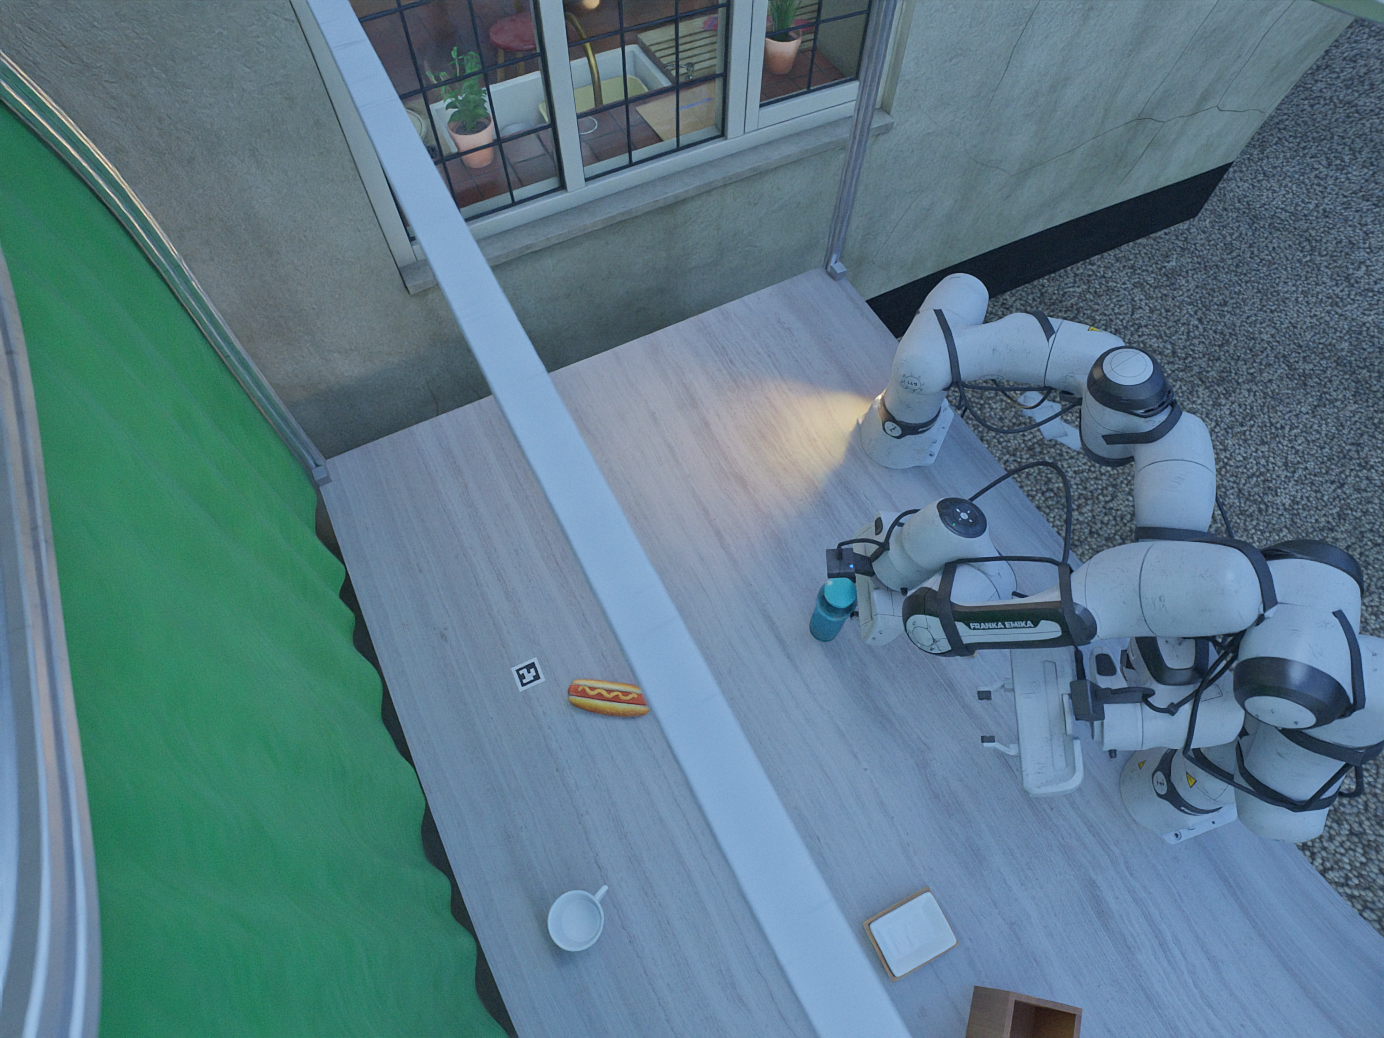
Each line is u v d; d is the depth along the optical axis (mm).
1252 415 2781
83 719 507
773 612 1456
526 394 478
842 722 1362
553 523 1538
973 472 1607
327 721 1000
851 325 1789
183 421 984
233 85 1172
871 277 2505
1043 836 1278
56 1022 343
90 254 894
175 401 968
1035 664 1013
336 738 1007
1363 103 3650
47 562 460
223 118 1204
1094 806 1300
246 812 685
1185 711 902
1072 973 1178
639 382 1705
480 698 1373
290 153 1311
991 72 1976
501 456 1610
